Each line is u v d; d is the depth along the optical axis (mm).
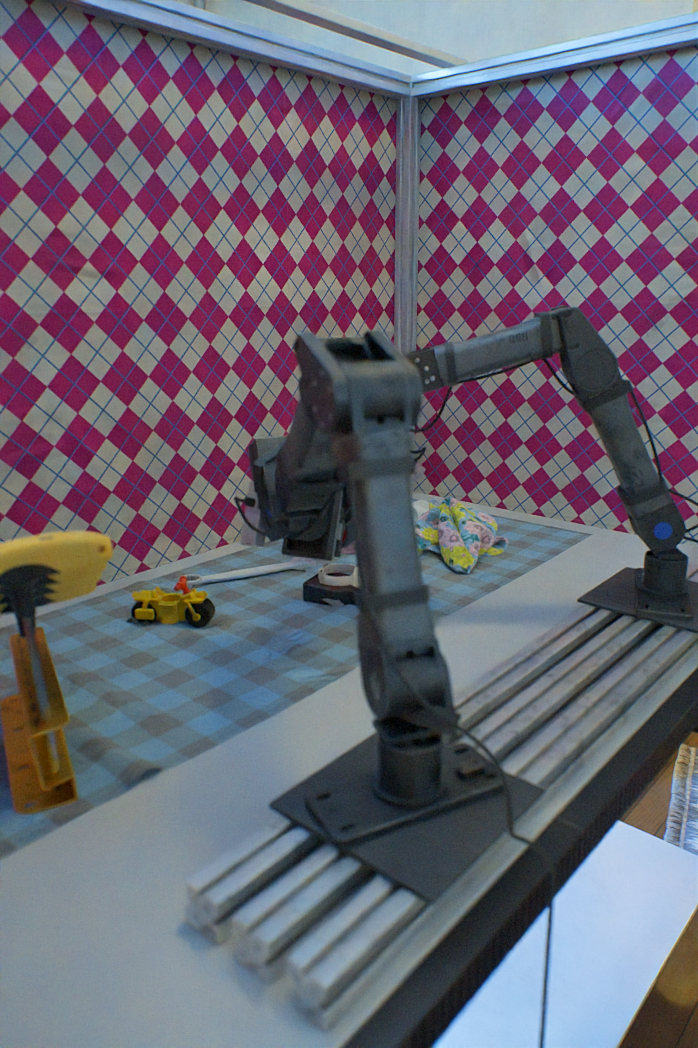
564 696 946
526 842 671
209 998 595
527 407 1761
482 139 1691
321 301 1697
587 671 997
